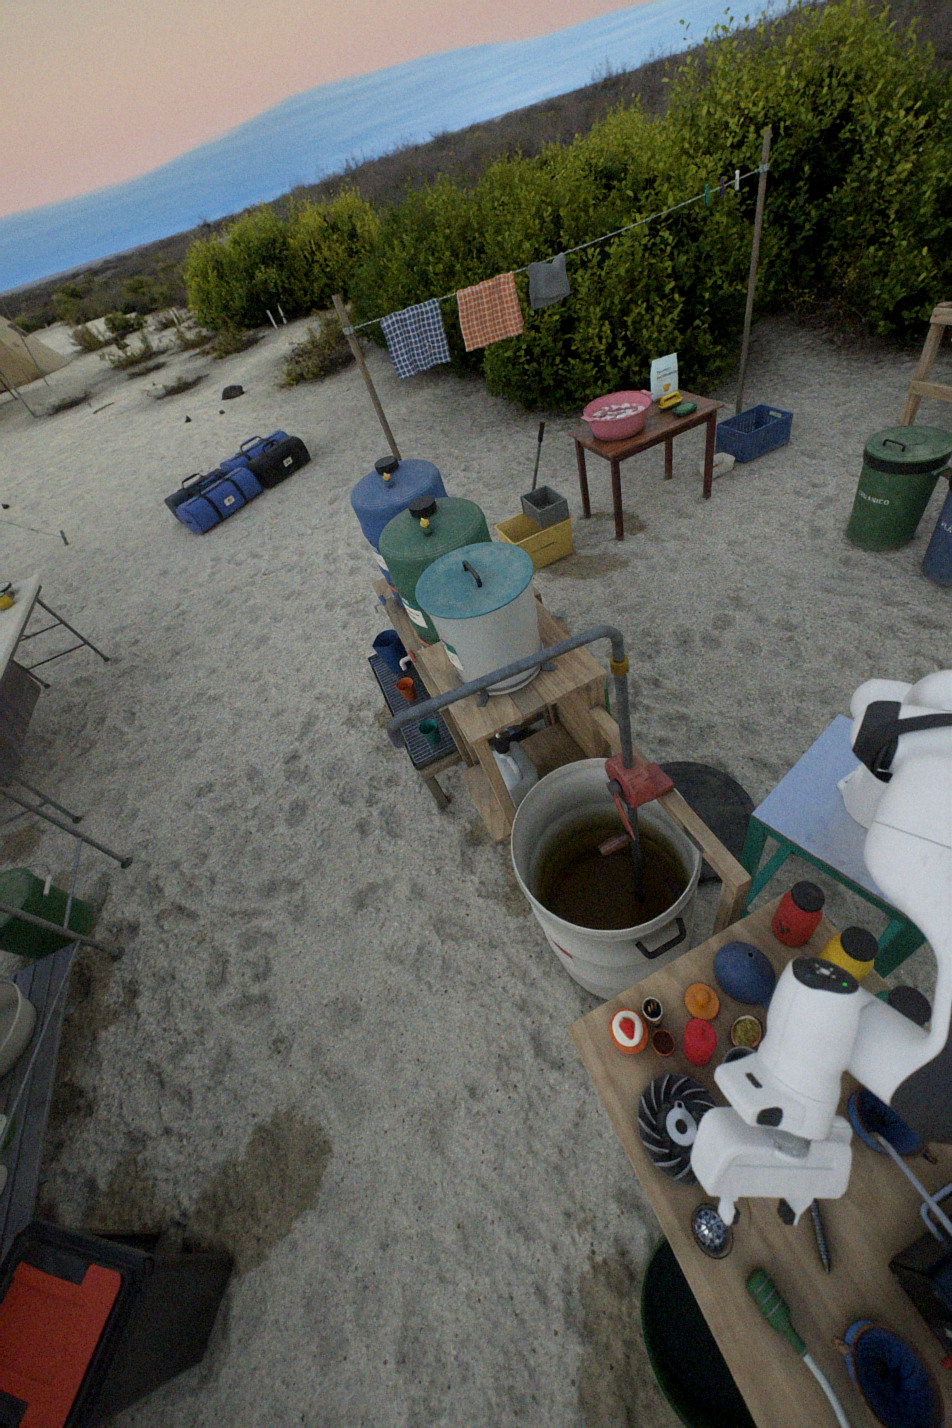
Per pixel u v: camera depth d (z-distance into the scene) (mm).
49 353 17602
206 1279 1440
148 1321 1256
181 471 6838
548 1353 1297
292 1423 1318
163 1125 1829
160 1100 1885
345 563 4192
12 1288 1247
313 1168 1651
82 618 4636
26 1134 1704
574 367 4687
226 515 5356
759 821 1283
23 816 3074
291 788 2732
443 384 6707
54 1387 1106
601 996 1750
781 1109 597
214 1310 1471
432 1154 1606
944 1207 828
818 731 2249
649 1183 922
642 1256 1367
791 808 1276
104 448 8668
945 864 615
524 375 5029
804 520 3213
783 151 5077
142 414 9750
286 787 2745
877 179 5211
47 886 2238
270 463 5548
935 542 2566
